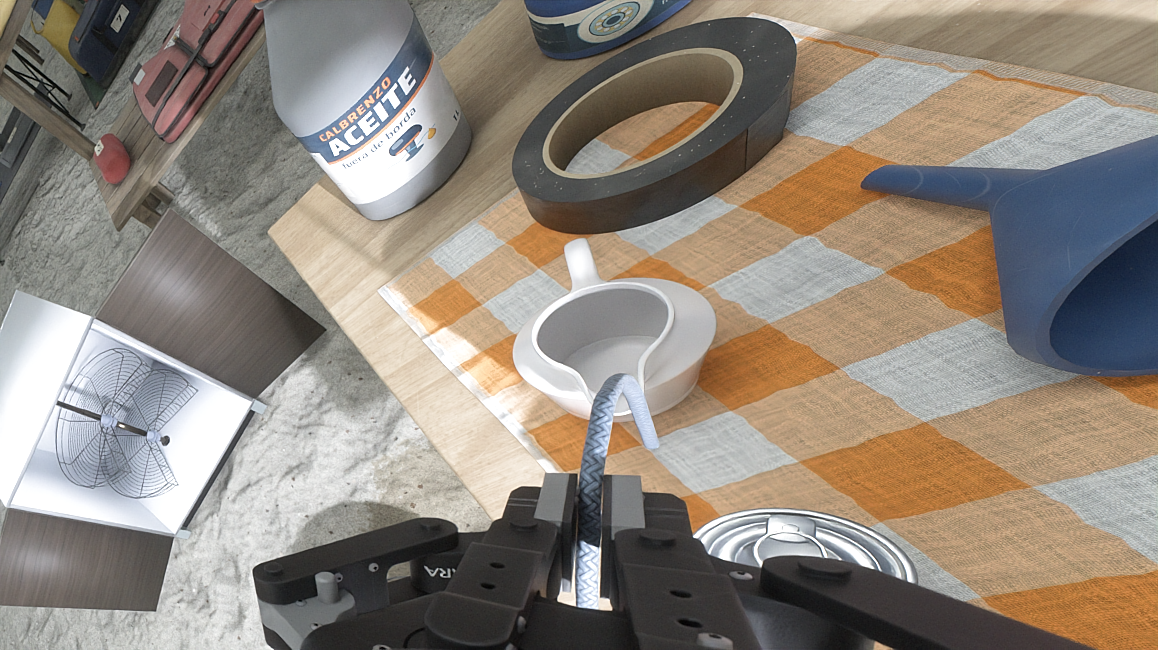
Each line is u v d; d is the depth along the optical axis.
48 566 1.209
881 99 0.249
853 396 0.236
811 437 0.244
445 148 0.398
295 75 0.345
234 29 1.172
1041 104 0.215
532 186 0.331
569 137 0.337
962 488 0.210
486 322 0.373
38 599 1.204
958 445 0.212
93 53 2.679
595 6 0.324
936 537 0.212
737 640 0.069
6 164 3.276
